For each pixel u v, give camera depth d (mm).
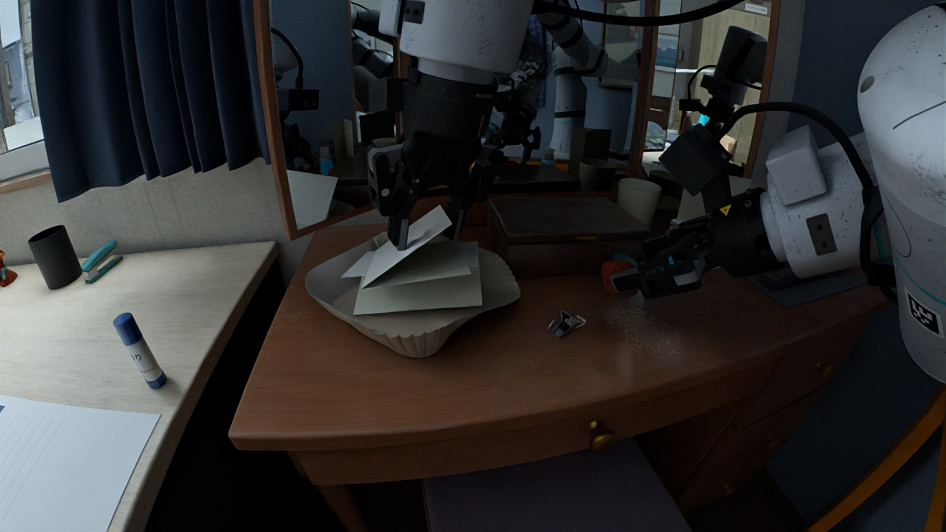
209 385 355
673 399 358
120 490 186
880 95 75
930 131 56
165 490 232
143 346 275
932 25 55
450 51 226
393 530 758
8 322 330
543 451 352
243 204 587
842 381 572
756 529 655
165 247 589
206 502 289
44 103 292
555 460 526
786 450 707
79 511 156
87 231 532
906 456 314
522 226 461
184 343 358
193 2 358
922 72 59
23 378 251
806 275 216
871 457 458
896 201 83
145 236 569
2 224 460
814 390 515
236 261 544
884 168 82
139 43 350
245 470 394
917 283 93
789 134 232
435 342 322
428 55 231
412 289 412
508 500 467
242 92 464
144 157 429
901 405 413
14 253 496
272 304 594
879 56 77
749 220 242
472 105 263
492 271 458
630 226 468
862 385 518
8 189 421
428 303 394
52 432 208
